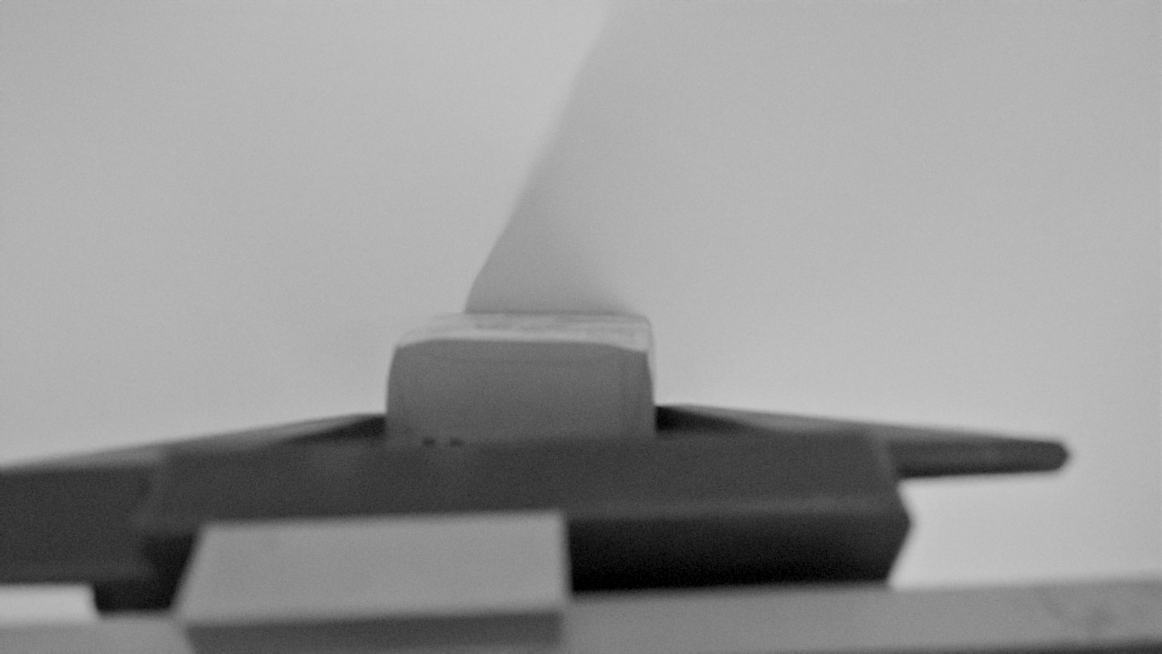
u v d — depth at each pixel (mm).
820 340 191
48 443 204
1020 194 185
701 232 190
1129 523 192
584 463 57
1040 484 192
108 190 196
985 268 187
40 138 196
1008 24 182
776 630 53
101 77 194
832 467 58
